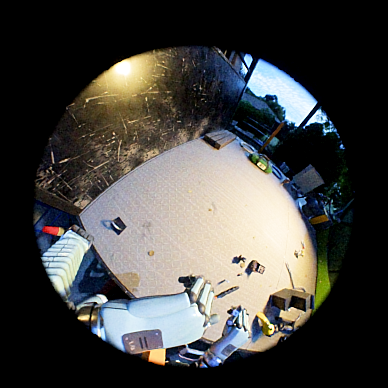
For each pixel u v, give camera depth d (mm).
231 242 498
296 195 1048
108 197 445
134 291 289
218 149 900
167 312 60
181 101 427
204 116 717
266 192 793
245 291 379
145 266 356
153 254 384
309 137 1918
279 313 310
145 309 56
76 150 199
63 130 116
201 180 647
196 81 343
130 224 421
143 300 64
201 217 526
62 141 133
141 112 325
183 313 63
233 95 688
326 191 2239
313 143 1885
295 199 973
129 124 329
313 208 730
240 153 1019
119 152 400
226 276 407
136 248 381
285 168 2261
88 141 223
